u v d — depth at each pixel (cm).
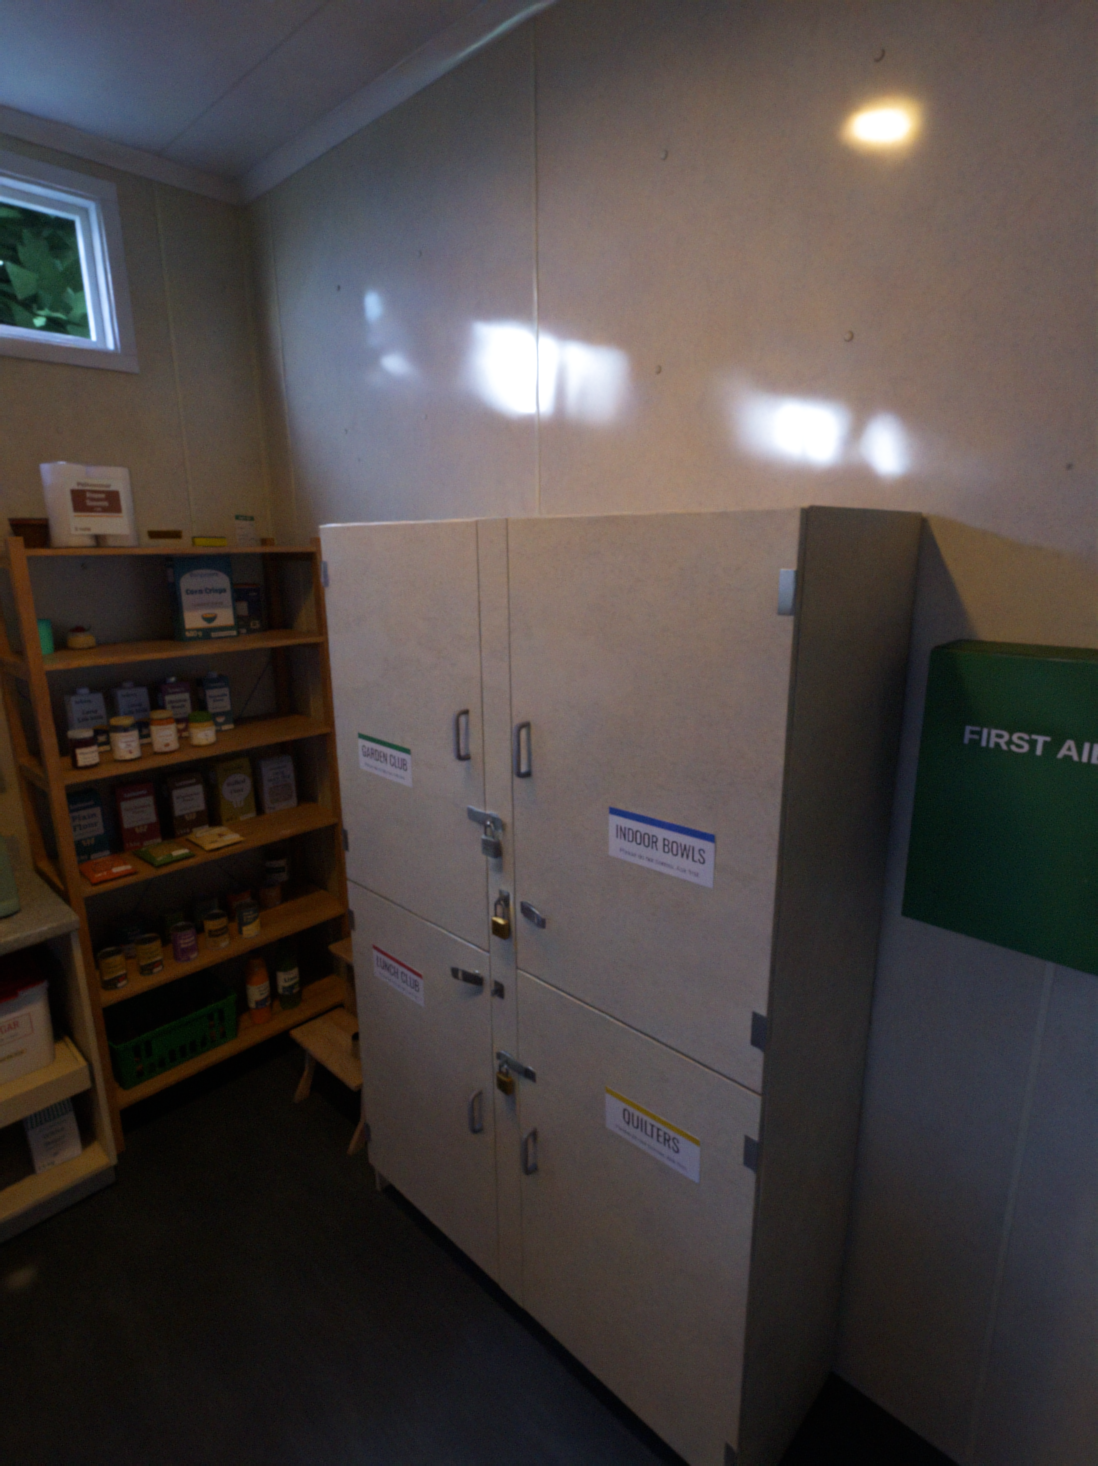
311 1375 176.2
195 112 211.7
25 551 198.4
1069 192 110.5
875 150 126.5
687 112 147.3
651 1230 144.9
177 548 225.0
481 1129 177.9
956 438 125.9
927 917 128.2
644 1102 140.0
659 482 166.4
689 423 158.9
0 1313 191.1
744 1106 124.2
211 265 255.9
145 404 248.4
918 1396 163.1
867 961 147.8
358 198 218.1
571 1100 154.3
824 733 116.2
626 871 132.8
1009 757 115.4
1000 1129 141.1
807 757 113.2
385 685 173.2
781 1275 141.2
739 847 116.0
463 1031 176.8
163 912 263.7
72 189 224.2
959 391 124.4
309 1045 252.6
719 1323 137.0
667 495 165.6
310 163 230.1
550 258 175.7
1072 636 119.9
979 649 118.0
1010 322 118.0
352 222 221.8
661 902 128.6
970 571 128.0
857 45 125.5
